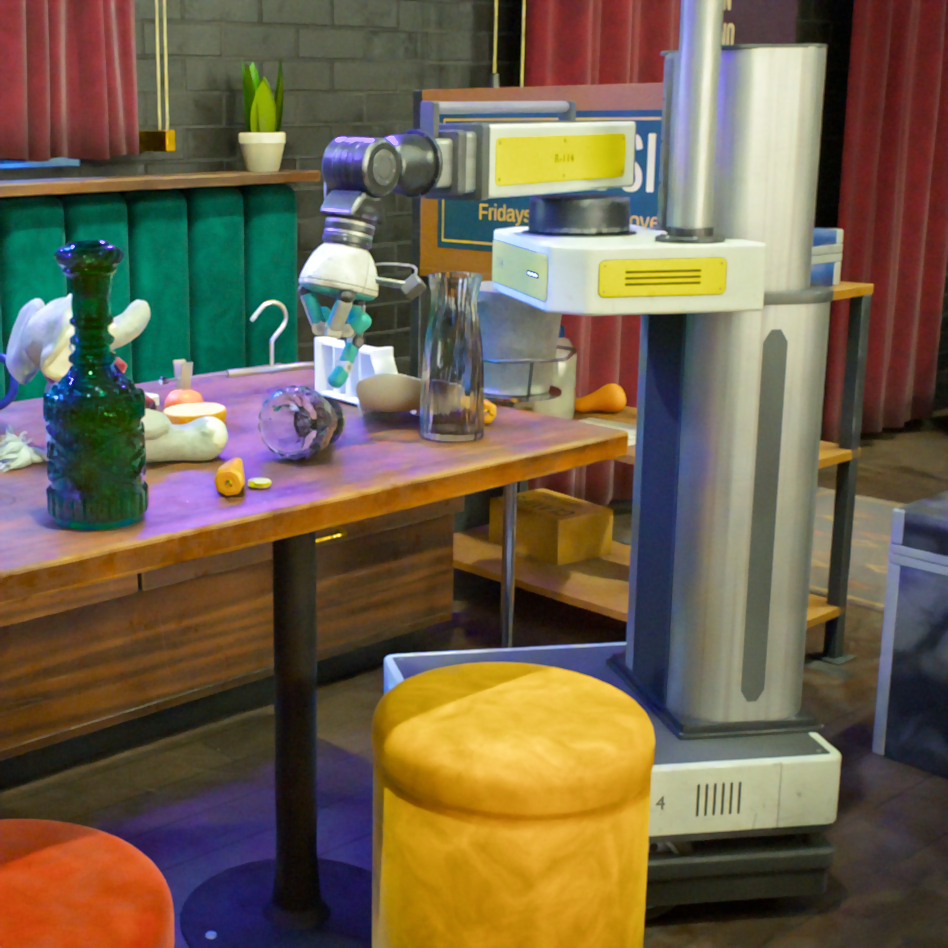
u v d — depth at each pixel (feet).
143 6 10.156
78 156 9.727
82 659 8.331
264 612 9.147
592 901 5.370
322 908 6.862
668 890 6.761
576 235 6.645
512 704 5.718
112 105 9.694
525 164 6.190
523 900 5.313
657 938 6.723
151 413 5.430
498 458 5.588
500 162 6.061
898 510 8.279
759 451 6.664
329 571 9.442
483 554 11.276
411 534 9.867
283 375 7.416
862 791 8.143
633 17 12.654
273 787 8.277
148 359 10.245
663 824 6.661
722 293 6.225
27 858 4.574
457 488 5.443
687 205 6.222
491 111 6.195
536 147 6.229
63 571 4.402
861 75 14.943
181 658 8.787
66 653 8.255
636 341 13.320
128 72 9.867
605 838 5.338
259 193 10.635
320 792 8.209
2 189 9.131
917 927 6.787
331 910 6.925
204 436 5.549
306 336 11.589
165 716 8.995
